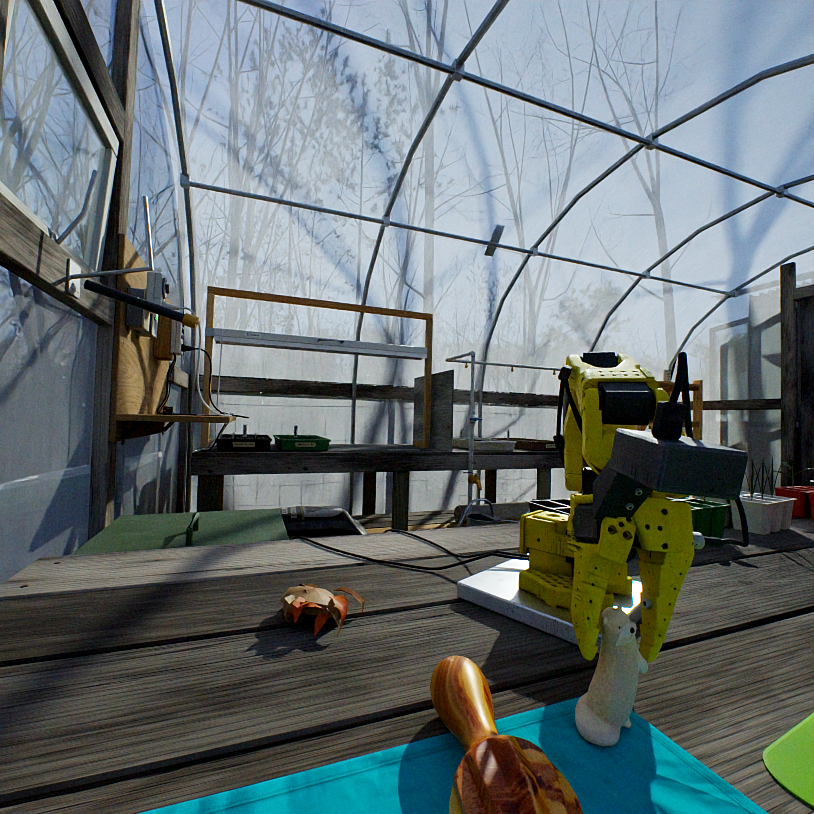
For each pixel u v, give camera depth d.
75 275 0.869
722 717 0.263
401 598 0.433
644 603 0.263
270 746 0.238
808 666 0.322
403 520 2.378
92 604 0.397
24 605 0.389
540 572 0.423
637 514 0.253
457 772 0.173
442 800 0.201
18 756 0.218
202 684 0.284
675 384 0.201
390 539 0.646
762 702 0.278
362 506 2.986
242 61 8.098
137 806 0.193
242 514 1.150
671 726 0.255
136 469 2.075
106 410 1.155
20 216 0.676
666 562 0.260
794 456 3.231
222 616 0.382
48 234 0.847
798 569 0.548
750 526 0.737
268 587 0.451
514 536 0.681
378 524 2.691
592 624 0.251
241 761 0.221
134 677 0.289
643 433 0.214
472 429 2.475
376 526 2.640
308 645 0.338
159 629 0.355
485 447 2.624
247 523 1.056
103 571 0.481
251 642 0.340
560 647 0.345
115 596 0.416
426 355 2.729
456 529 0.716
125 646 0.329
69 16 0.809
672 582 0.260
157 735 0.237
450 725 0.226
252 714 0.257
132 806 0.193
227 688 0.281
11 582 0.441
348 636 0.354
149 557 0.533
